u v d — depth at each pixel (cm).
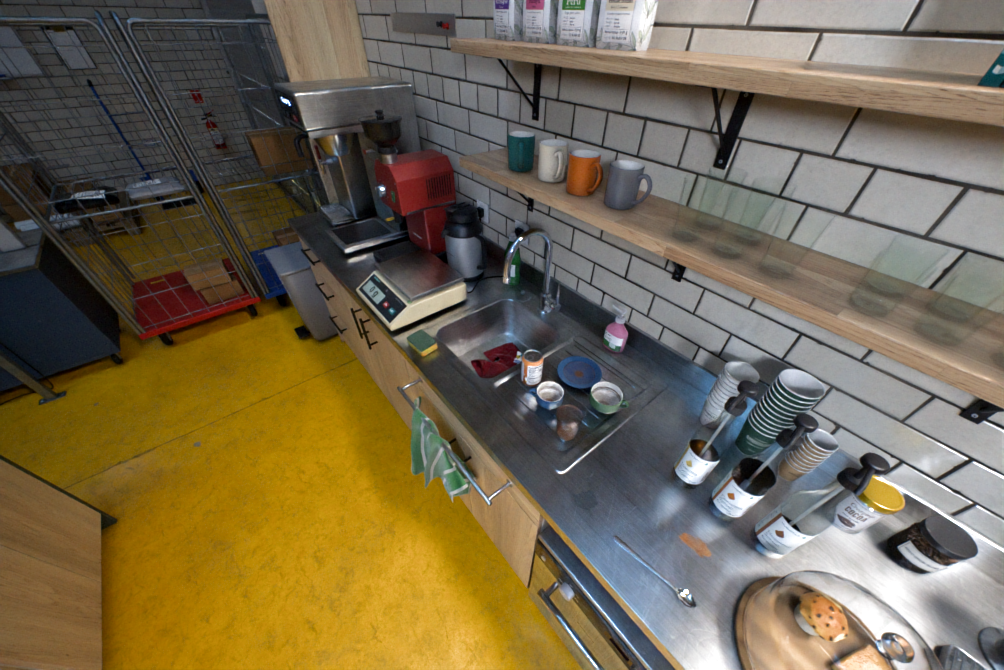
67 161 399.6
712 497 84.0
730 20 71.0
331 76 179.2
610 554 78.0
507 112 126.6
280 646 136.9
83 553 141.5
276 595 148.8
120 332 266.8
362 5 167.4
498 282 156.4
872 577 75.6
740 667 64.8
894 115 60.2
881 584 74.7
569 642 123.2
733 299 93.9
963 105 41.2
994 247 58.2
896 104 44.8
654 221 85.0
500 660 135.0
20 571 115.2
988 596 73.5
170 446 198.4
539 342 143.8
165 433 204.3
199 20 181.7
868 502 75.1
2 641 100.6
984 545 74.4
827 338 81.4
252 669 132.0
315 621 142.7
